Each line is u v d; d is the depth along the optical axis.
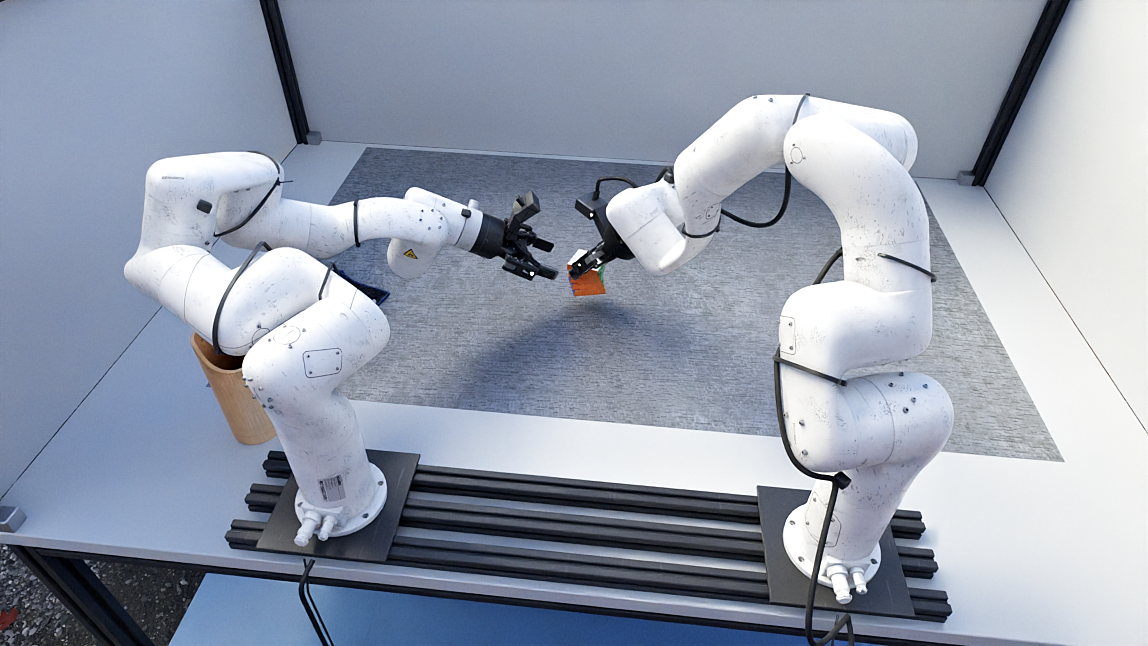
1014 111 1.612
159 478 1.062
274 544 0.941
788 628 0.959
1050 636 0.898
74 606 1.159
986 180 1.731
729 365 1.259
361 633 1.475
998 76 1.594
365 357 0.847
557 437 1.131
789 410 0.759
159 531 0.995
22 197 1.028
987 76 1.596
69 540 0.983
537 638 1.472
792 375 0.741
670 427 1.149
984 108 1.645
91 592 1.172
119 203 1.227
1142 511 1.040
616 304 1.383
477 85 1.736
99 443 1.110
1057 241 1.431
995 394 1.213
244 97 1.595
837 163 0.706
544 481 1.031
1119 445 1.133
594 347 1.290
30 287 1.055
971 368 1.261
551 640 1.469
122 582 1.794
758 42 1.599
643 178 1.752
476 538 0.993
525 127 1.797
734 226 1.595
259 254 1.493
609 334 1.317
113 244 1.220
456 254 1.501
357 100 1.796
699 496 1.015
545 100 1.744
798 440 0.747
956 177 1.765
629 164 1.805
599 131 1.783
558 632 1.482
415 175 1.749
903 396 0.732
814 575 0.724
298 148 1.848
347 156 1.819
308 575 0.977
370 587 1.003
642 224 1.037
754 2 1.544
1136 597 0.939
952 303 1.398
